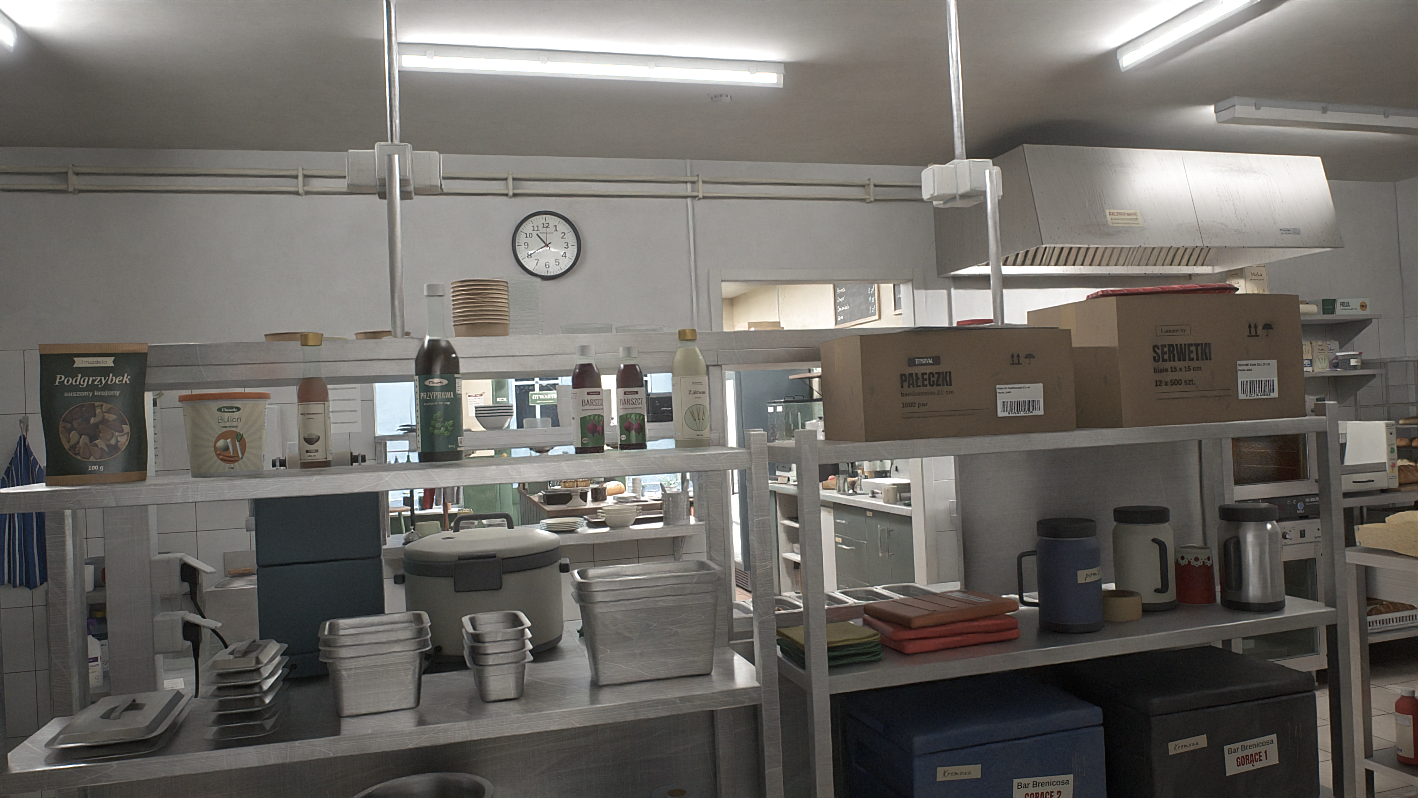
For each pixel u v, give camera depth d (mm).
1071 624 1915
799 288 8144
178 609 3539
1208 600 2109
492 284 1955
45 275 3795
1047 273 4892
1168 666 2111
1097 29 3121
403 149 1921
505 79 3110
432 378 1615
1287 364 2013
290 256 4042
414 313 4169
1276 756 1960
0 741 1366
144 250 3894
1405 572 3030
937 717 1850
